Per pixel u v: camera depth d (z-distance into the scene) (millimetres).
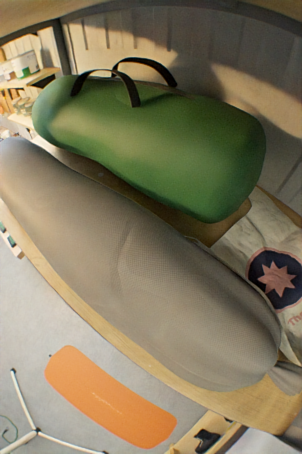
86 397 1217
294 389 166
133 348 285
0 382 1184
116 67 325
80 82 289
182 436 1030
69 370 1327
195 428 1010
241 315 186
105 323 304
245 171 235
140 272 204
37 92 704
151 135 267
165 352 188
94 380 1297
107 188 292
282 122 278
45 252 262
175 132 252
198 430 997
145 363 273
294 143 292
